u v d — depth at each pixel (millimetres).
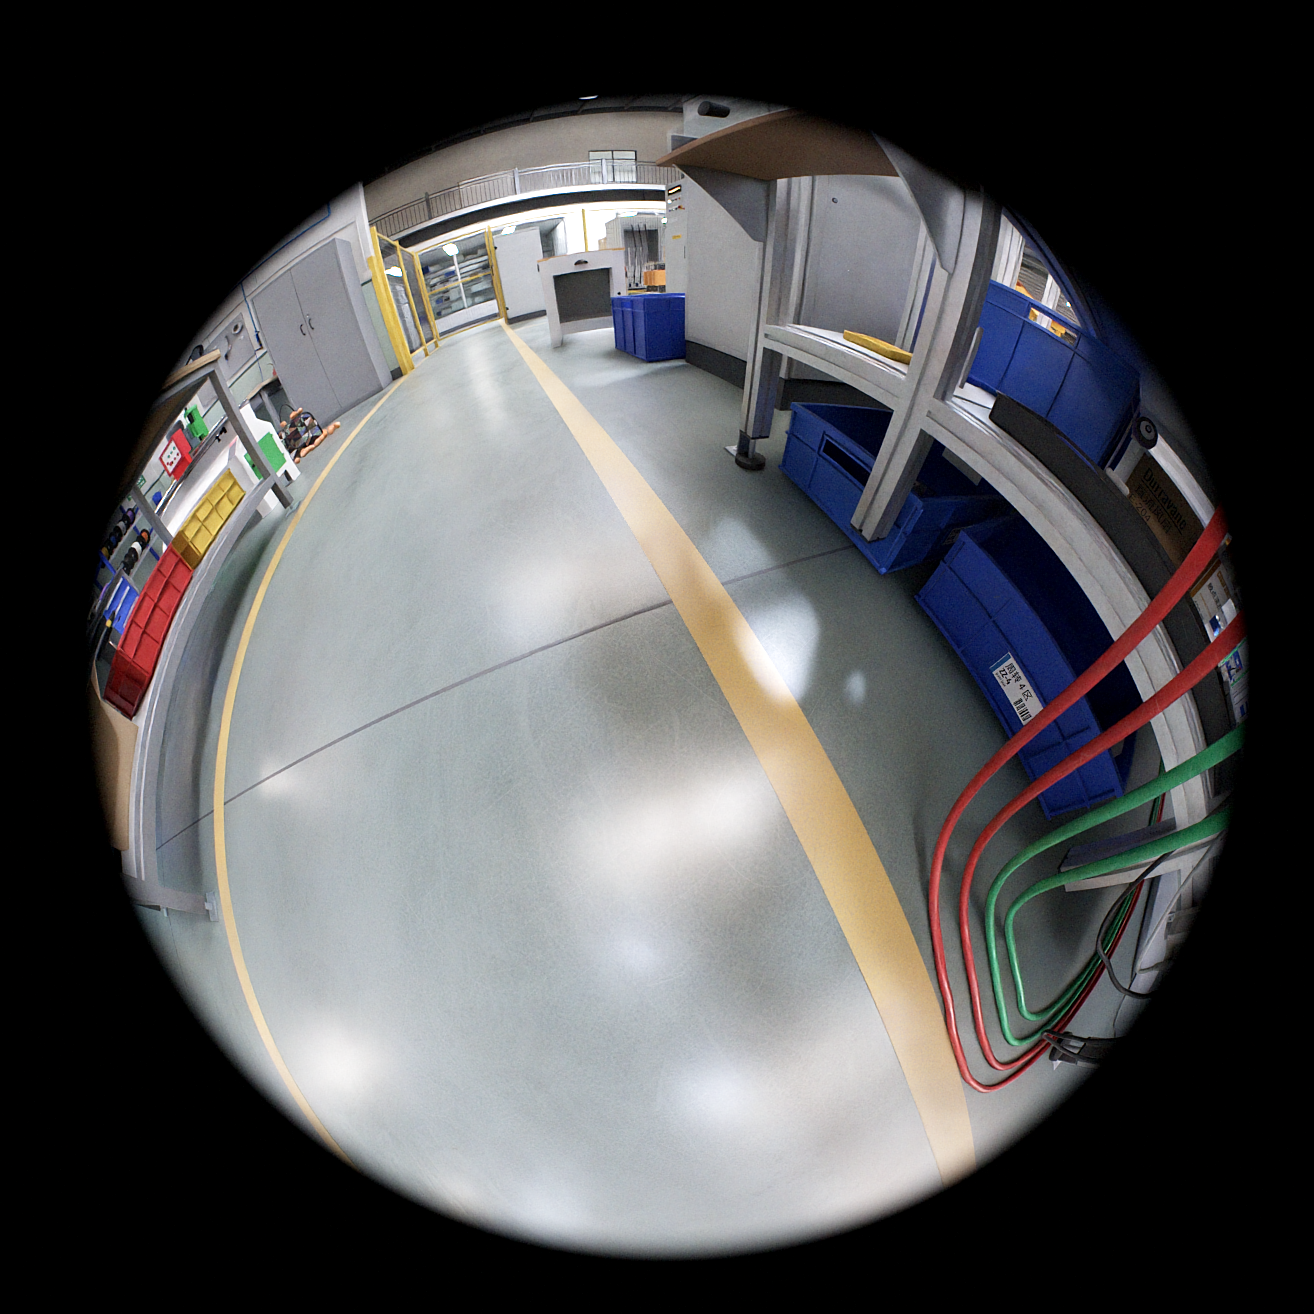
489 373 1167
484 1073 178
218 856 224
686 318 827
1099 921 164
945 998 196
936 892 253
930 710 367
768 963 255
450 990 228
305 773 330
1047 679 261
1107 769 175
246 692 393
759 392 450
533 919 277
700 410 737
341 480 774
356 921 248
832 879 289
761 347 377
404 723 370
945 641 413
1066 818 272
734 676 392
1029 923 217
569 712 376
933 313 141
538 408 799
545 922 276
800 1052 200
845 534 508
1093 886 136
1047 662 256
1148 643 89
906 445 276
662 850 311
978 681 368
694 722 369
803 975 245
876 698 377
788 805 326
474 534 525
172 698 385
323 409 1476
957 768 331
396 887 277
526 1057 198
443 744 358
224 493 405
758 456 594
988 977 198
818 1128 135
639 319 873
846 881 287
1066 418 228
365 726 366
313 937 221
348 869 278
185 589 296
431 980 231
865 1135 110
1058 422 251
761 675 392
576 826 321
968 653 380
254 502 519
